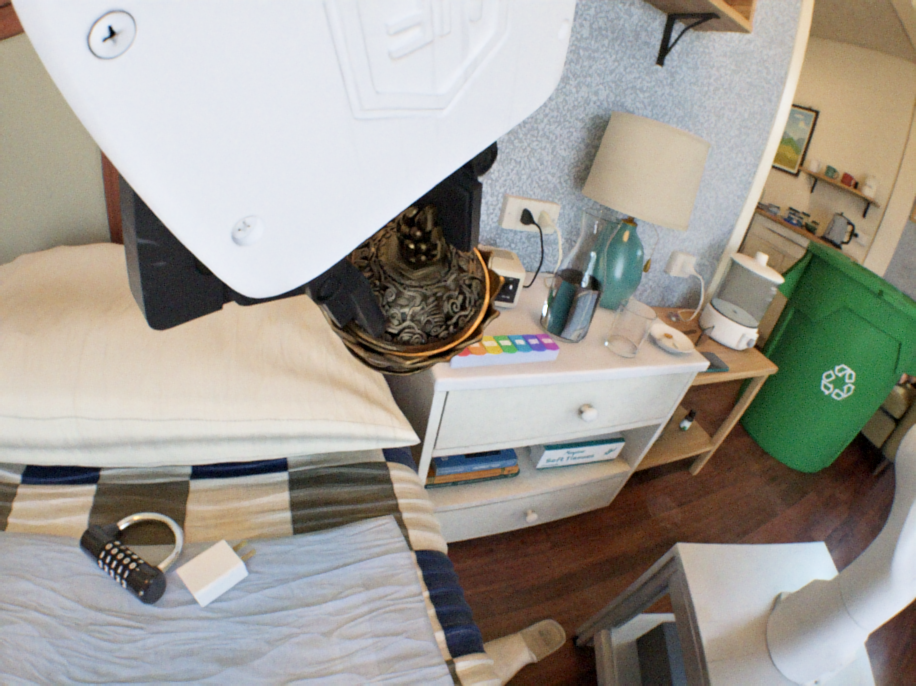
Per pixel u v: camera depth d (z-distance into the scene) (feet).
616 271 2.610
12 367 0.750
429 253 0.486
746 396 3.513
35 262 1.248
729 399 5.675
